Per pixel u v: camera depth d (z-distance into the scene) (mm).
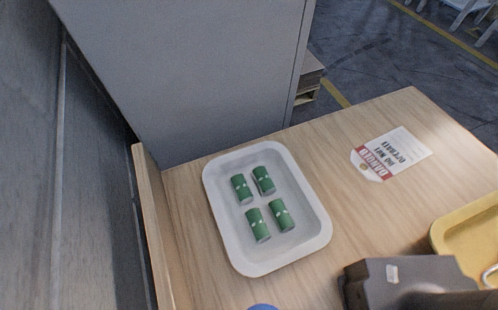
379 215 373
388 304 245
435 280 256
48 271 189
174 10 276
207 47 328
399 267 264
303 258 341
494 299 156
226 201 382
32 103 241
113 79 312
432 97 1697
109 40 274
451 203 381
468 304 172
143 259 386
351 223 367
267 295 316
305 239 336
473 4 1958
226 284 325
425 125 471
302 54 407
